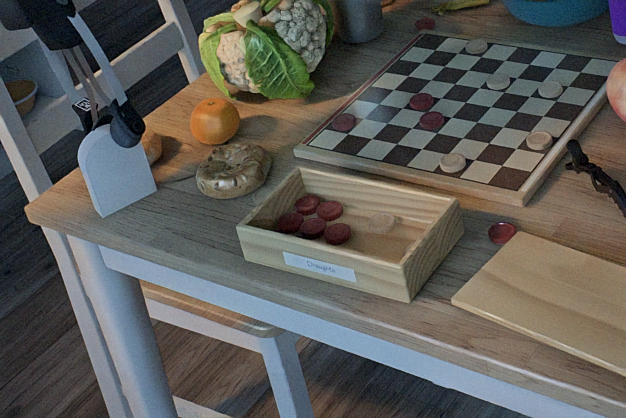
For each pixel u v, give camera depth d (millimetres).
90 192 1342
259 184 1337
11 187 2854
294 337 1636
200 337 2263
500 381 1105
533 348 1050
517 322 1061
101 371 1893
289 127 1448
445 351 1077
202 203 1335
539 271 1116
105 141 1315
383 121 1403
